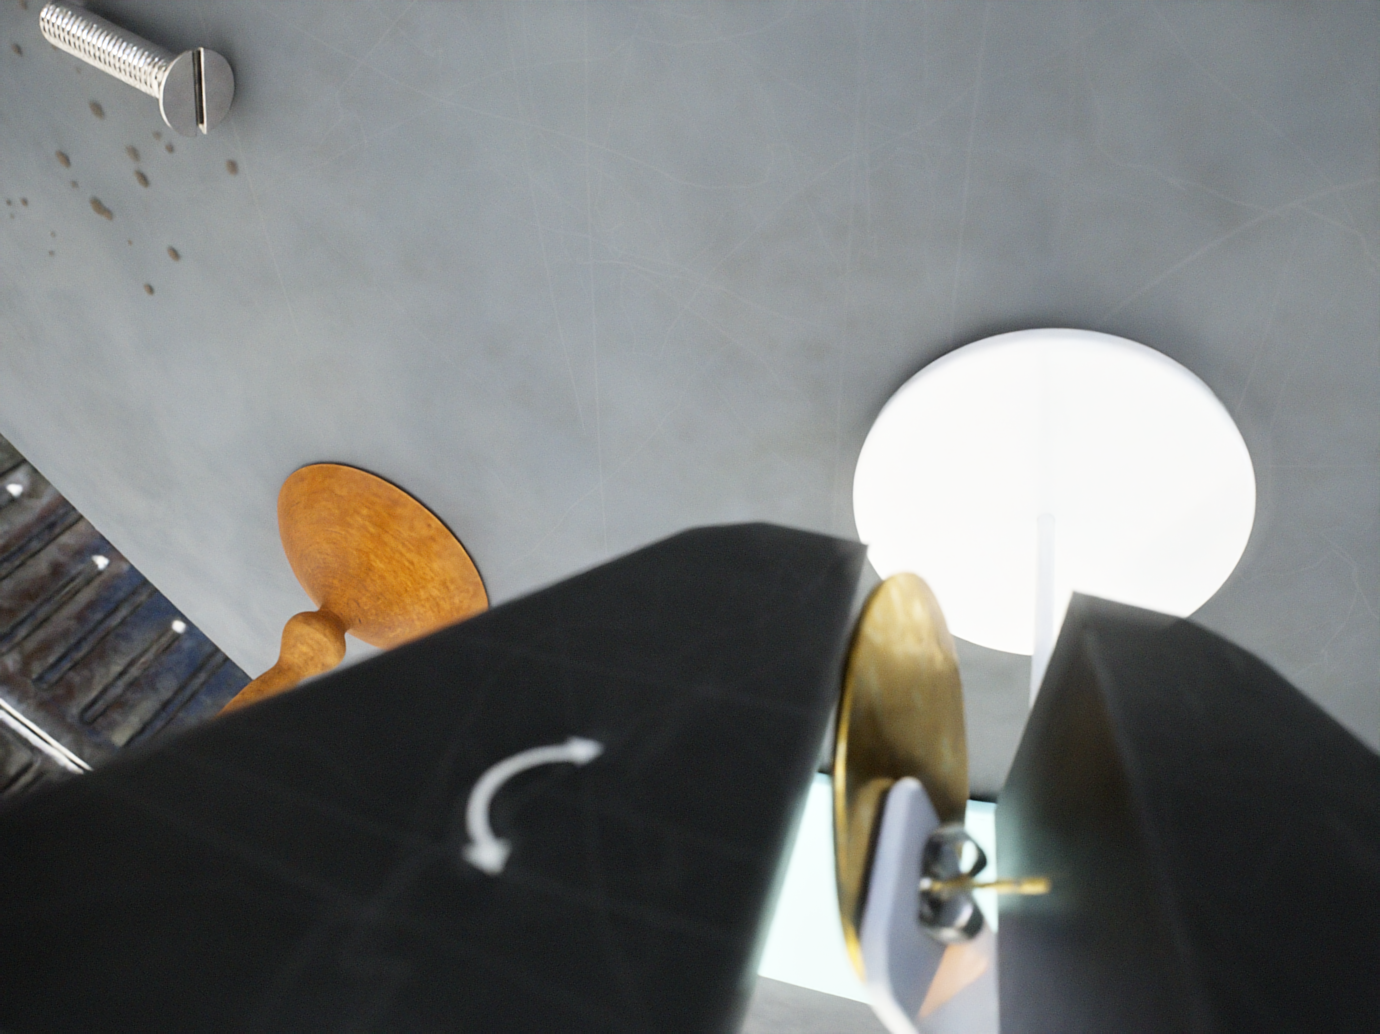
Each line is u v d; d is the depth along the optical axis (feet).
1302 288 0.309
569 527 0.544
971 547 0.427
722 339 0.421
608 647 0.170
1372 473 0.342
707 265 0.399
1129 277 0.333
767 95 0.340
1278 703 0.177
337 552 0.584
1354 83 0.263
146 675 3.224
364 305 0.487
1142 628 0.206
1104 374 0.347
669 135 0.365
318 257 0.477
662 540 0.226
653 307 0.423
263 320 0.525
